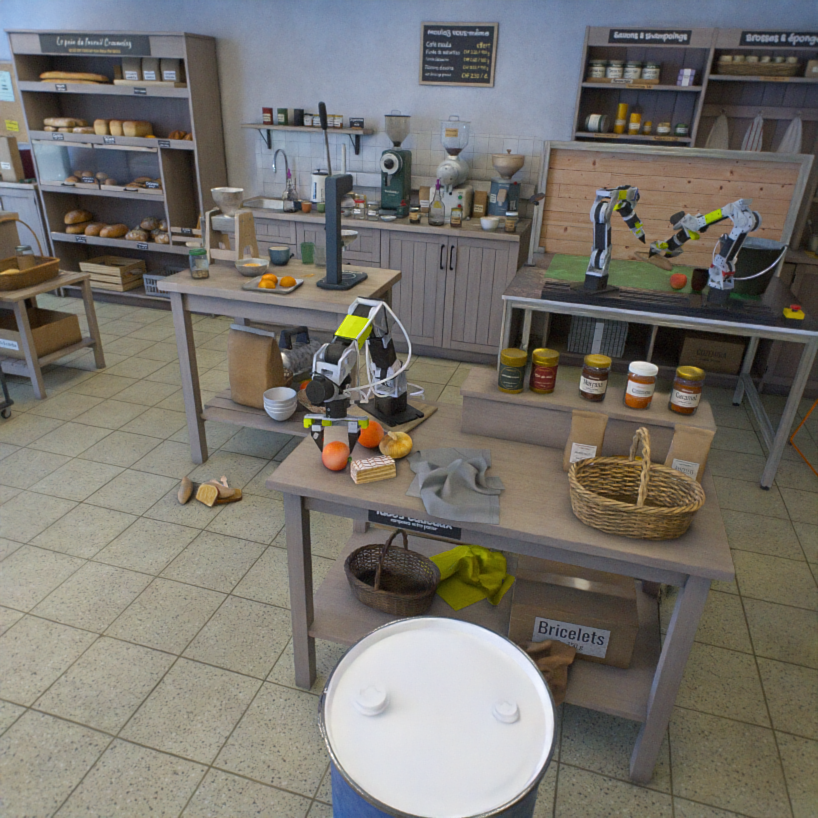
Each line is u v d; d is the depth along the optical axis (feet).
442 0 13.245
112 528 8.645
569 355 14.316
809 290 12.392
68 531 8.554
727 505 9.684
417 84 14.050
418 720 3.568
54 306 17.000
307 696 6.365
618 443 5.759
